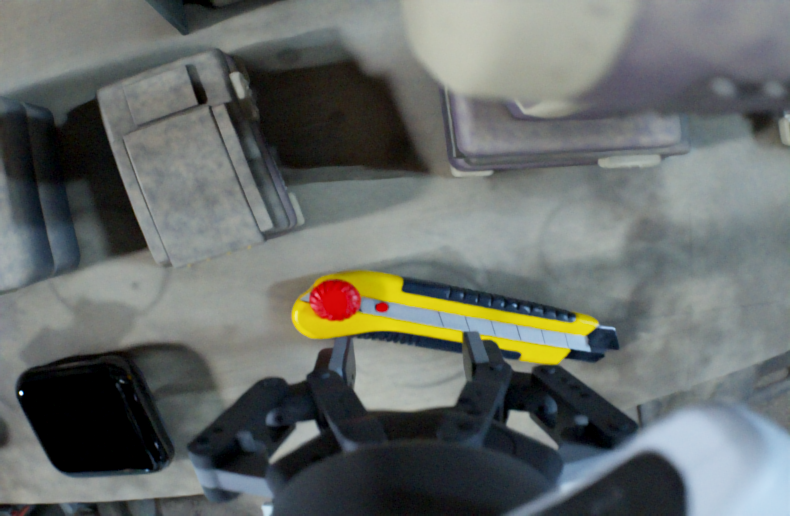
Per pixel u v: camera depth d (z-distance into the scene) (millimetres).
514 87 67
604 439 161
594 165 318
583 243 323
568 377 200
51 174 276
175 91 259
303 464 156
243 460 167
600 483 64
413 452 122
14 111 240
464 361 253
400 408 327
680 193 324
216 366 316
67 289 304
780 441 53
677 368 338
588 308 328
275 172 289
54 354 307
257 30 295
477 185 314
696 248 329
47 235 262
